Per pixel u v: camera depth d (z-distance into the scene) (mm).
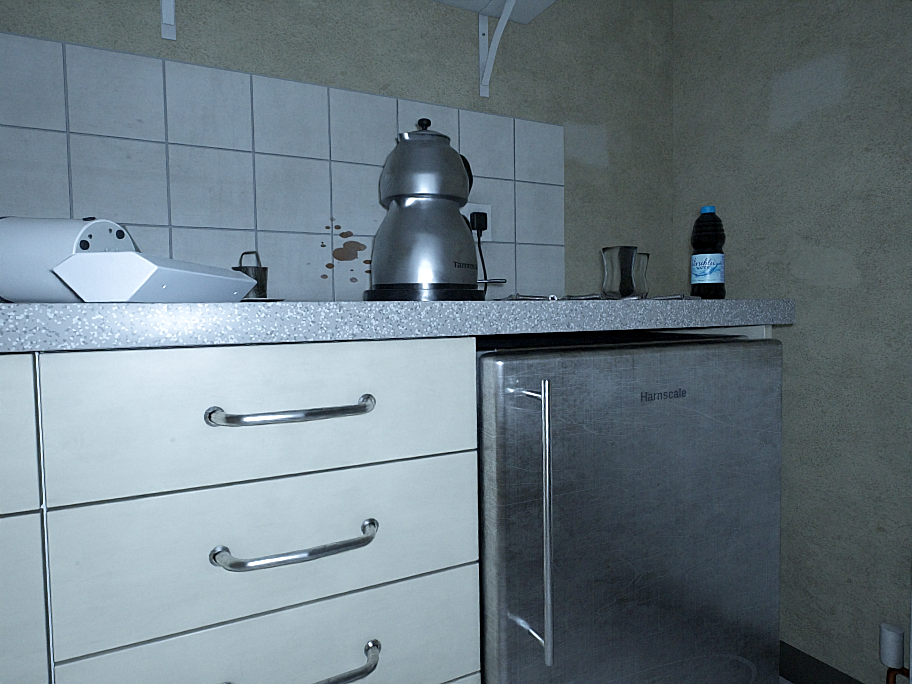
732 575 894
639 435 794
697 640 862
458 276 896
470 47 1326
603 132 1515
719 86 1491
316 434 628
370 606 664
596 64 1496
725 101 1477
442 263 880
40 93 955
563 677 747
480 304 671
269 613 614
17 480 508
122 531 547
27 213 953
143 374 550
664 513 821
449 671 715
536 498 718
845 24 1216
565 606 745
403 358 672
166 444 561
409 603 687
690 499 845
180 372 565
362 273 1219
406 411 676
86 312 494
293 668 626
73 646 532
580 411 745
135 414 548
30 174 953
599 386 758
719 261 995
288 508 617
